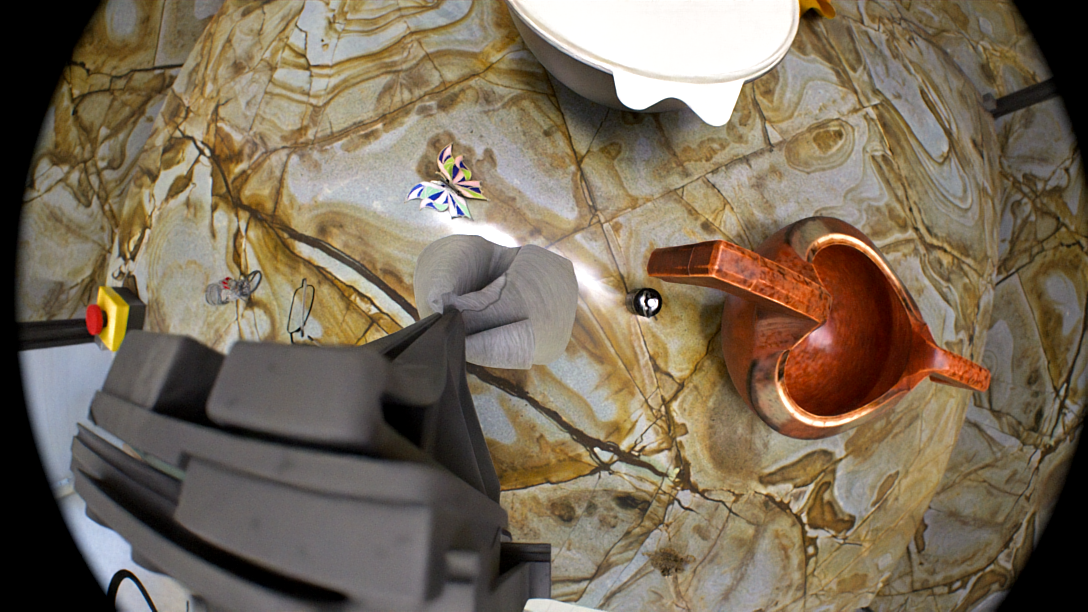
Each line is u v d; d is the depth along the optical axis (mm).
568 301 290
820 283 216
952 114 398
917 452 390
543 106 353
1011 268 369
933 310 389
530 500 353
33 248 147
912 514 393
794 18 212
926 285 388
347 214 341
